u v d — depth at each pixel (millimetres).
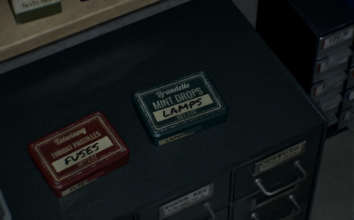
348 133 1547
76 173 1130
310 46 1335
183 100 1202
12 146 1190
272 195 1222
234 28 1321
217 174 1169
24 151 1184
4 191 1145
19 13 966
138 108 1196
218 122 1202
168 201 1158
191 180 1153
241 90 1246
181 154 1179
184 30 1319
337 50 1365
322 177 1490
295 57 1395
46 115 1222
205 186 1175
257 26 1479
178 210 1180
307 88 1398
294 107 1227
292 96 1239
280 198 1309
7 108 1230
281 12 1379
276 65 1275
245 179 1217
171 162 1171
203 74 1231
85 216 1121
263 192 1225
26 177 1158
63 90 1249
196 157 1176
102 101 1236
